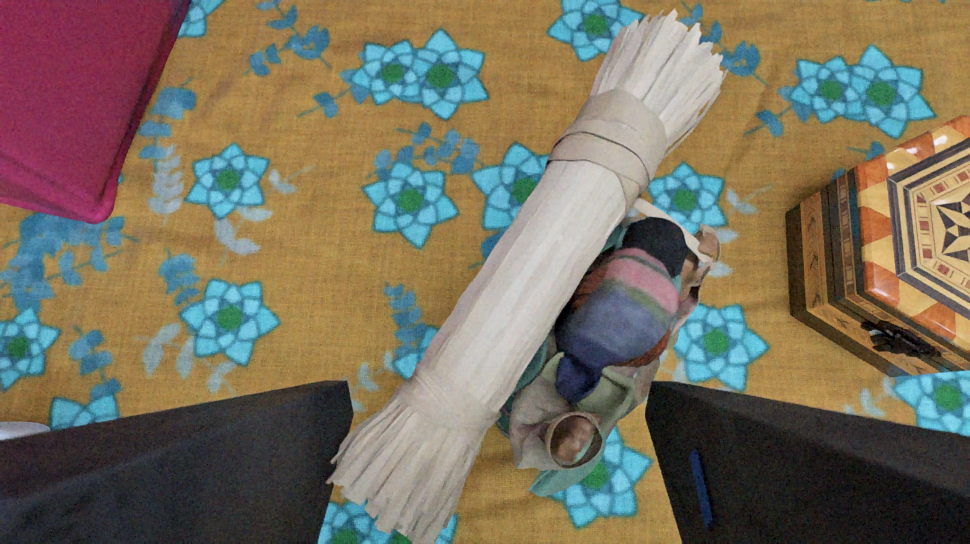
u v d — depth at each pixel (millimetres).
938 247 212
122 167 286
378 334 265
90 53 243
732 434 83
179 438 63
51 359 264
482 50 300
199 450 65
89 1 237
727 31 301
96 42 245
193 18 307
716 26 302
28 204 276
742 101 291
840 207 231
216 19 306
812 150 284
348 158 286
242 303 269
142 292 271
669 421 114
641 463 250
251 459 79
